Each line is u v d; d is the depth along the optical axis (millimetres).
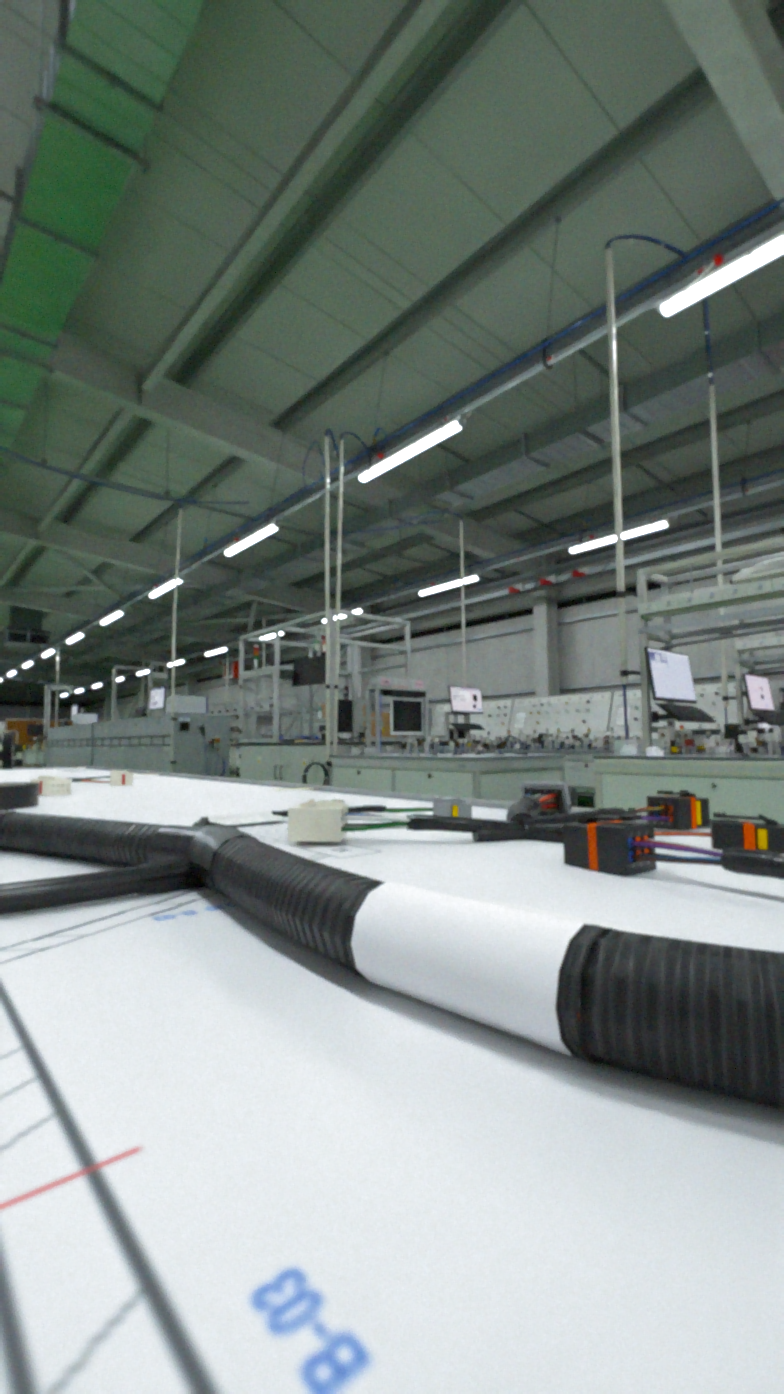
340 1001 119
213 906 190
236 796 598
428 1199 67
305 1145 76
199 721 8053
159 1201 67
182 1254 60
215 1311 54
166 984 128
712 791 2842
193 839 217
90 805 518
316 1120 81
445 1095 87
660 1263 59
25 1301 55
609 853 232
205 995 122
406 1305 54
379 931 119
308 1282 57
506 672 13282
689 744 3501
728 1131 78
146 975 133
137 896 203
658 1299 55
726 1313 53
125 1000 120
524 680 12903
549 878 225
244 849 182
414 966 111
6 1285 57
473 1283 57
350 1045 102
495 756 4231
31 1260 60
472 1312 54
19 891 181
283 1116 82
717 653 9942
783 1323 52
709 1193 68
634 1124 80
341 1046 101
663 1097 86
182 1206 66
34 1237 62
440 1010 115
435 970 107
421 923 114
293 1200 67
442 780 4354
